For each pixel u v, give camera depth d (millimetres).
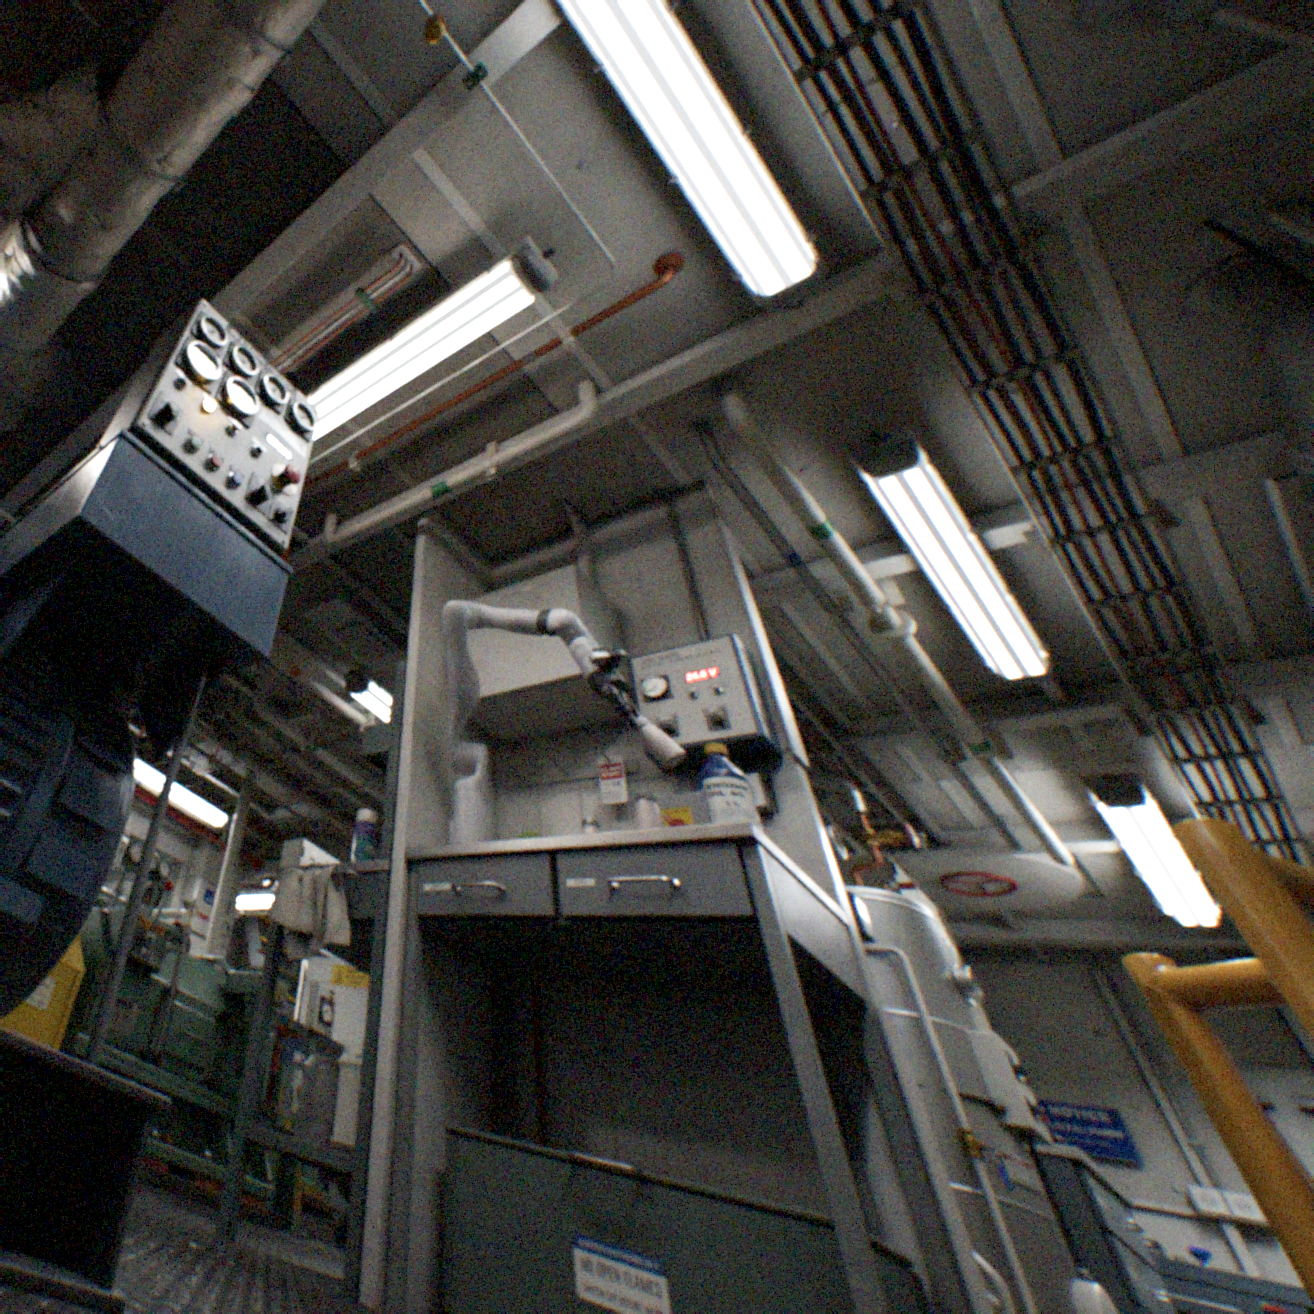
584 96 1746
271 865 6015
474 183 1955
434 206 2027
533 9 1574
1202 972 1538
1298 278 1410
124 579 997
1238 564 2117
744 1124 1427
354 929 1954
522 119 1816
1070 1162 2168
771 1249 1105
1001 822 3011
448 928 1748
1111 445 1790
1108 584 2278
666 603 2251
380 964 1759
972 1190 1842
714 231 1740
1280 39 1258
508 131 1844
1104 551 2204
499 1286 1323
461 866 1765
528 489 2653
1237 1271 3047
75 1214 673
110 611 1070
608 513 2629
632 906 1427
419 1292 1413
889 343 1952
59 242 2148
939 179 1518
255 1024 1933
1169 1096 3357
